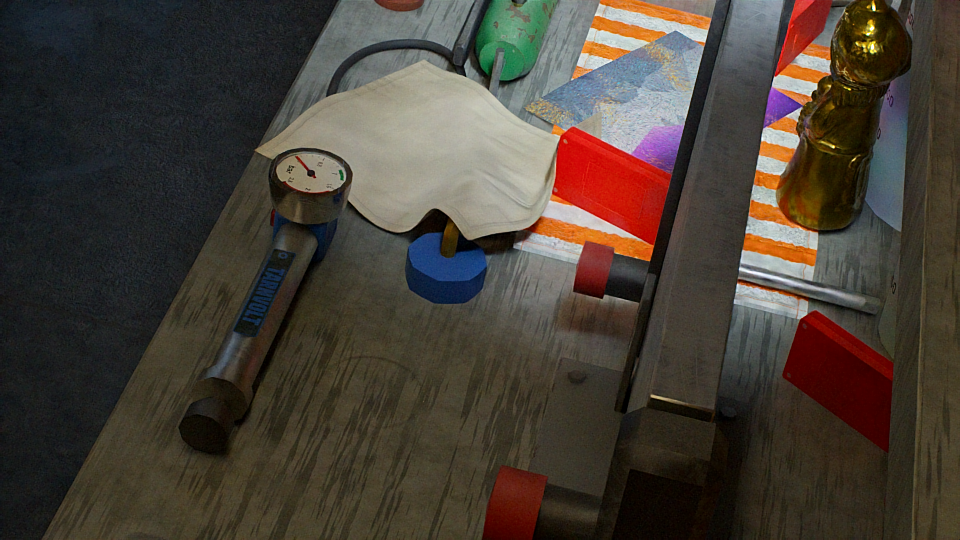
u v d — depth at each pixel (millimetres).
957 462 636
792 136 1650
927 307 700
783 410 1375
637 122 1632
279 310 1340
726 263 927
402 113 1600
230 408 1276
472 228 1414
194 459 1255
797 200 1533
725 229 949
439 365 1361
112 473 1235
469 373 1359
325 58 1651
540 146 1584
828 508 1303
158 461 1249
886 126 1552
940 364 675
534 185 1538
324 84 1620
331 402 1316
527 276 1455
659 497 824
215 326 1360
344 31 1689
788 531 1280
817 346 1367
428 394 1336
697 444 823
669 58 1721
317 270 1425
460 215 1417
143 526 1204
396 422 1309
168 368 1320
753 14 1119
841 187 1519
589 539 857
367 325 1384
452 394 1339
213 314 1370
